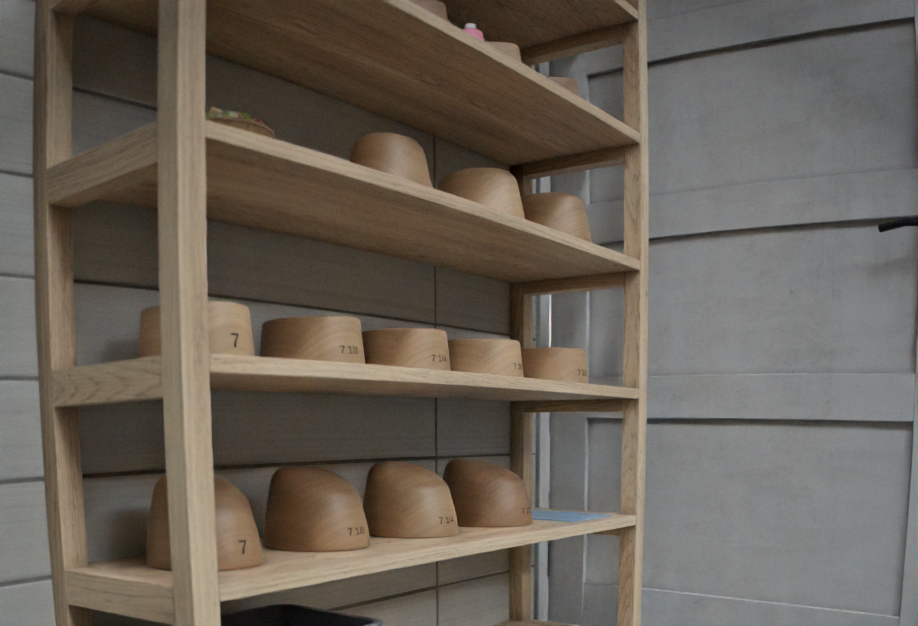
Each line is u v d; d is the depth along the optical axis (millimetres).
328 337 1342
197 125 983
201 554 1079
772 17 1783
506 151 1925
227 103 1398
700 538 2138
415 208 1373
